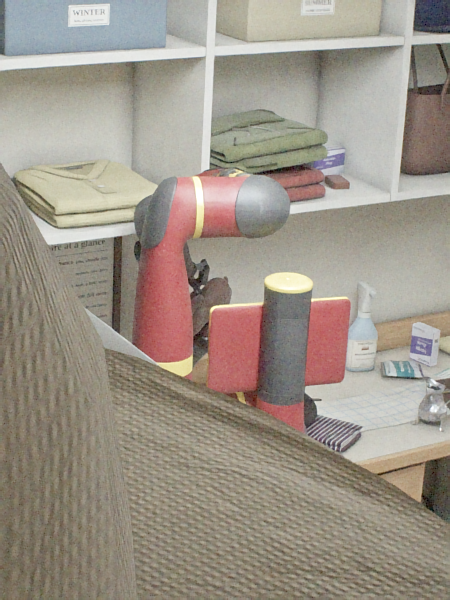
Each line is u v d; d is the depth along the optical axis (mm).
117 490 157
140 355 361
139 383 317
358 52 3174
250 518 267
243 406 313
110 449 154
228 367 2386
